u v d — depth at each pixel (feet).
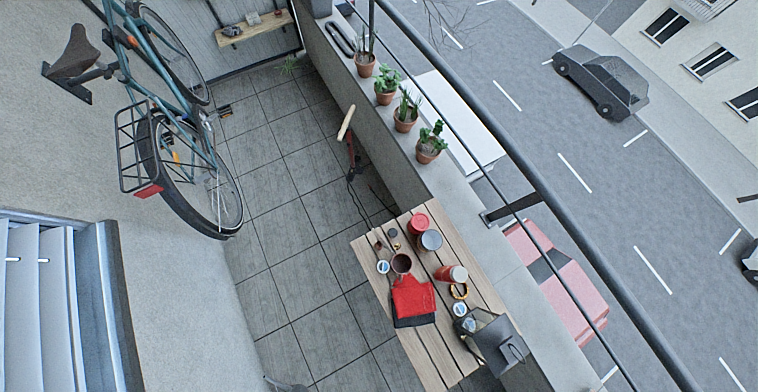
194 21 5.178
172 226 3.875
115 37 2.730
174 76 4.029
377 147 4.955
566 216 1.964
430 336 2.582
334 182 5.860
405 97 3.195
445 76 2.579
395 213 5.613
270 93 6.860
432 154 3.220
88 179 2.710
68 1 3.528
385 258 2.892
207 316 3.660
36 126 2.326
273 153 6.104
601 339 2.159
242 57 6.551
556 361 2.560
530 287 2.870
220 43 5.355
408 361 4.484
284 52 7.089
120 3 4.220
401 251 2.927
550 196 2.032
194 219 2.865
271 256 5.152
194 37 5.467
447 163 3.491
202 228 3.007
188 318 3.266
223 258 4.974
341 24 4.617
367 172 5.986
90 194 2.655
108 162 3.123
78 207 2.443
